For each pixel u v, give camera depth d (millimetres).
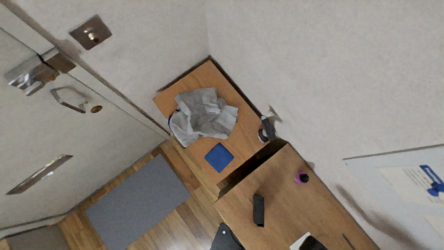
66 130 842
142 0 594
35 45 488
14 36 443
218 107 983
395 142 437
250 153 958
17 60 503
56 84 635
